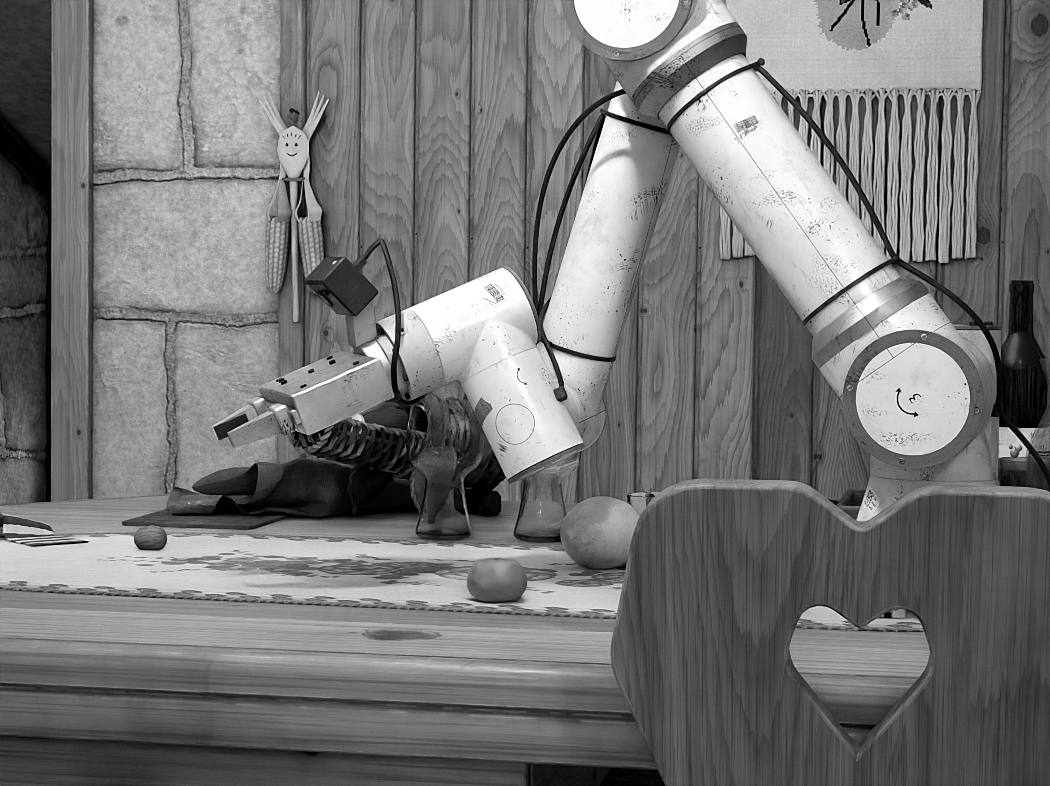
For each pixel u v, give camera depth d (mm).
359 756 1612
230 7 3509
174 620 1727
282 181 3435
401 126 3425
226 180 3526
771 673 1451
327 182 3459
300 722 1568
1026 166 3206
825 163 3263
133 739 1595
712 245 3319
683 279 3332
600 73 3348
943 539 1415
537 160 3377
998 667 1425
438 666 1549
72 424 3582
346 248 3456
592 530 2031
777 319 3301
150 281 3563
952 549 1415
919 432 1739
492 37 3385
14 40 4585
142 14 3544
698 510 1438
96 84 3569
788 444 3306
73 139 3559
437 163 3414
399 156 3428
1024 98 3202
